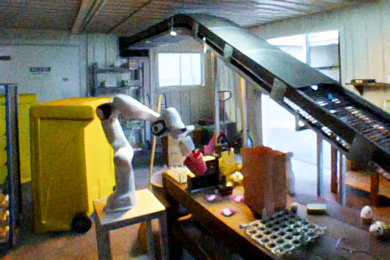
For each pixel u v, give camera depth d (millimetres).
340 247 1176
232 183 2092
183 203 1979
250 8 3893
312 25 4501
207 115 6961
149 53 6174
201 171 1497
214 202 1778
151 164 2570
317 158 1936
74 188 2637
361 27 3826
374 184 3088
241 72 2334
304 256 1189
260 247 1274
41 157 2595
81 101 2927
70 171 2641
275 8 4031
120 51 5834
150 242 2010
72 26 4665
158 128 1575
